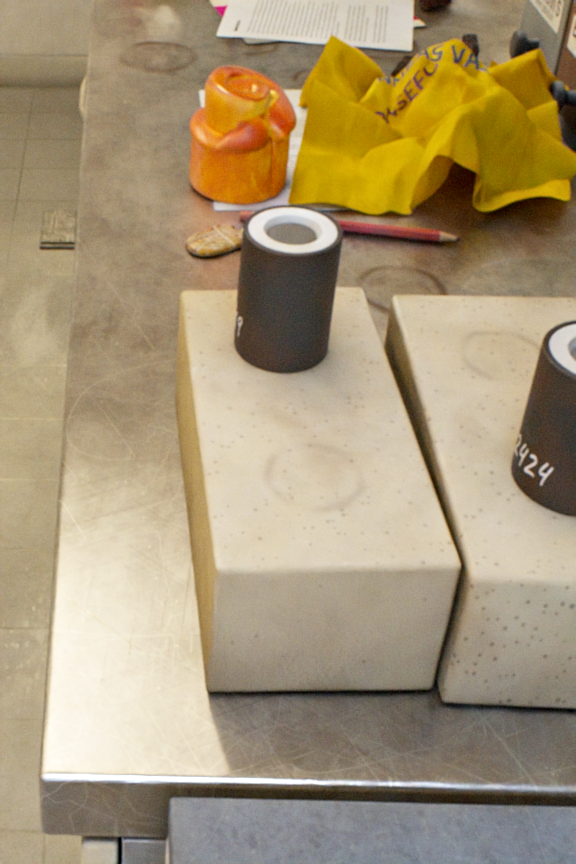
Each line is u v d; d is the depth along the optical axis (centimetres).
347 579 48.1
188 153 95.2
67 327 263.2
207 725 50.9
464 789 48.3
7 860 160.2
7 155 332.5
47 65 366.7
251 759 49.5
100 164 93.9
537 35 101.2
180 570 58.3
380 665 51.0
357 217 86.2
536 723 50.6
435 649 50.4
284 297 55.9
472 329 61.0
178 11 121.2
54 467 225.3
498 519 49.7
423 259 81.3
